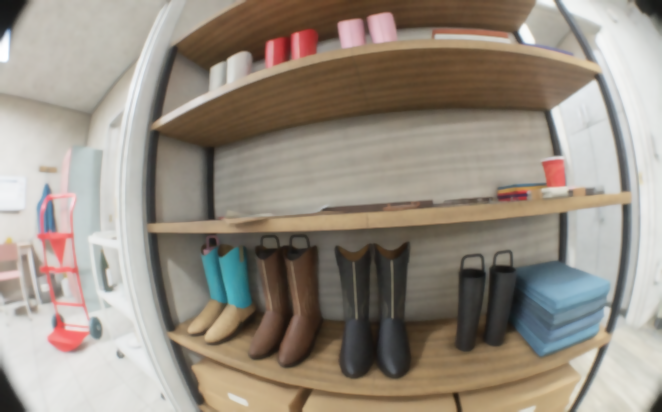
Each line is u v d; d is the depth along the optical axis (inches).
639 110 13.92
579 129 41.79
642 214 17.74
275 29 28.46
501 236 26.19
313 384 17.91
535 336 15.13
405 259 23.62
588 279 13.46
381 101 26.77
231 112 25.70
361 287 24.20
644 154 15.47
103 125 62.39
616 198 10.09
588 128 37.16
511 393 14.75
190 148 34.53
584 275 14.72
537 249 24.40
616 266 27.13
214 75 30.30
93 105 67.36
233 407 22.40
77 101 55.68
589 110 34.50
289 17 26.14
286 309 28.49
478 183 27.19
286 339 23.24
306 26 28.78
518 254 25.34
